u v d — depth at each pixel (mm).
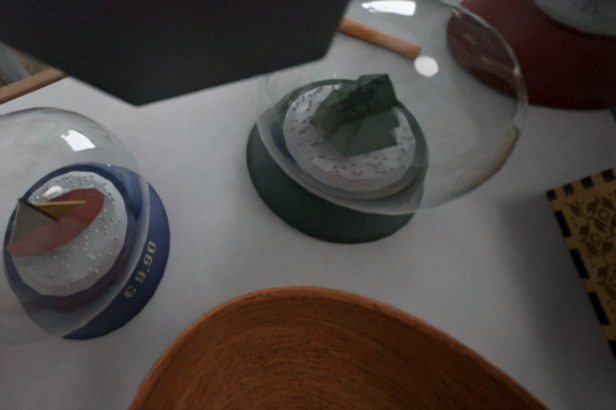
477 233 164
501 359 147
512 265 158
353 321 121
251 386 136
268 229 173
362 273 162
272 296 114
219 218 178
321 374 134
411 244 165
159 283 169
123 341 162
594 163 172
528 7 173
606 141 175
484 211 167
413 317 109
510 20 177
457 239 164
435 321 153
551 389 142
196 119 203
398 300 157
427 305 155
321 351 132
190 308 163
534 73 178
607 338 147
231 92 208
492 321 151
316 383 135
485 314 152
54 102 221
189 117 204
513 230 164
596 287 149
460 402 116
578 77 172
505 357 147
